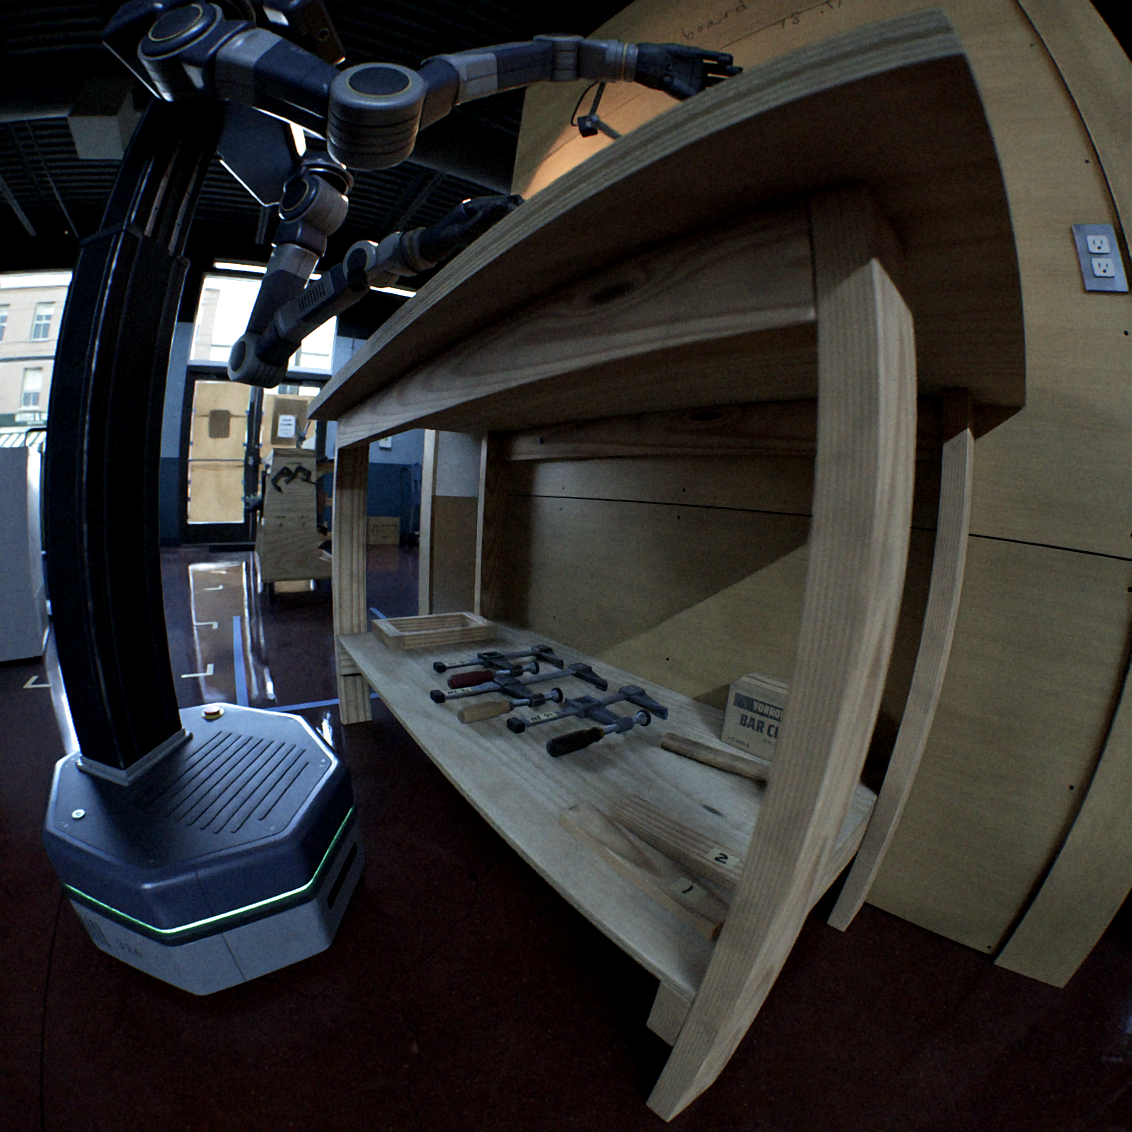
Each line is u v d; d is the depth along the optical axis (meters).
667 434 0.940
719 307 0.271
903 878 0.593
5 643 1.034
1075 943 0.317
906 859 0.595
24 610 1.108
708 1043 0.277
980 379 0.421
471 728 0.779
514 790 0.609
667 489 1.004
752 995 0.283
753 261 0.247
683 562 0.981
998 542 0.511
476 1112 0.313
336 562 1.186
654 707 0.879
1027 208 0.373
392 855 0.769
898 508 0.236
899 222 0.208
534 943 0.604
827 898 0.673
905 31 0.085
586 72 0.399
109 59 0.862
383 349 0.591
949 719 0.567
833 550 0.228
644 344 0.324
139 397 0.485
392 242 0.524
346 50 2.024
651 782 0.646
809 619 0.240
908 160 0.152
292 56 0.239
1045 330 0.410
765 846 0.258
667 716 0.875
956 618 0.565
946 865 0.537
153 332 0.481
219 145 0.447
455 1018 0.450
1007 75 0.291
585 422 1.135
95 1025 0.231
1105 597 0.383
